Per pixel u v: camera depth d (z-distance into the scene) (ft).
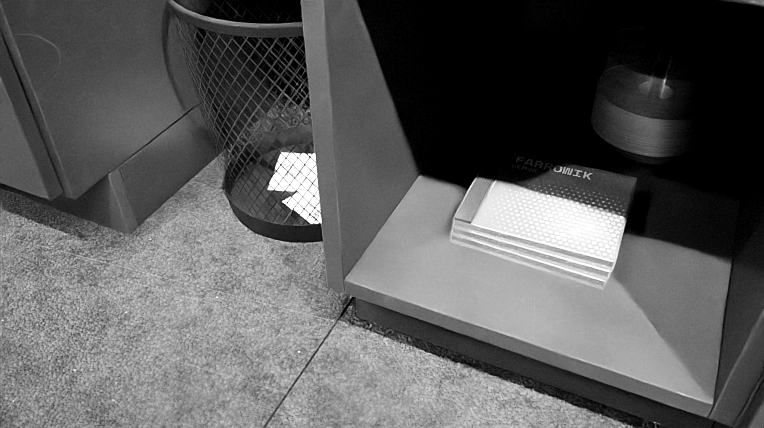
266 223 2.577
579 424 2.007
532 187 2.130
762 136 2.157
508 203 2.072
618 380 1.730
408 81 2.017
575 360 1.755
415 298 1.915
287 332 2.287
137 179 2.622
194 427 2.016
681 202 2.219
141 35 2.436
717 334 1.802
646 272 1.980
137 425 2.023
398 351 2.220
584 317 1.854
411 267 2.008
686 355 1.752
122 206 2.586
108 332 2.296
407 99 2.050
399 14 1.824
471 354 2.186
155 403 2.081
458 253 2.051
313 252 2.580
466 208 2.049
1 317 2.351
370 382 2.130
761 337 1.464
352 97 1.698
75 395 2.106
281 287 2.444
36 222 2.733
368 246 2.081
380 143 1.949
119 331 2.298
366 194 1.957
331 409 2.058
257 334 2.282
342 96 1.646
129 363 2.197
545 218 2.017
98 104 2.341
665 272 1.979
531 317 1.856
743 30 2.729
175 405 2.075
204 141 2.942
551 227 1.986
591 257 1.903
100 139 2.393
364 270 2.001
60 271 2.519
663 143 2.330
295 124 3.252
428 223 2.156
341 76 1.613
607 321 1.842
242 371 2.168
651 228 2.124
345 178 1.793
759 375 1.527
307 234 2.584
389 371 2.161
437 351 2.218
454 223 2.050
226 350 2.232
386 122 1.947
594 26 2.982
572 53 3.006
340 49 1.571
